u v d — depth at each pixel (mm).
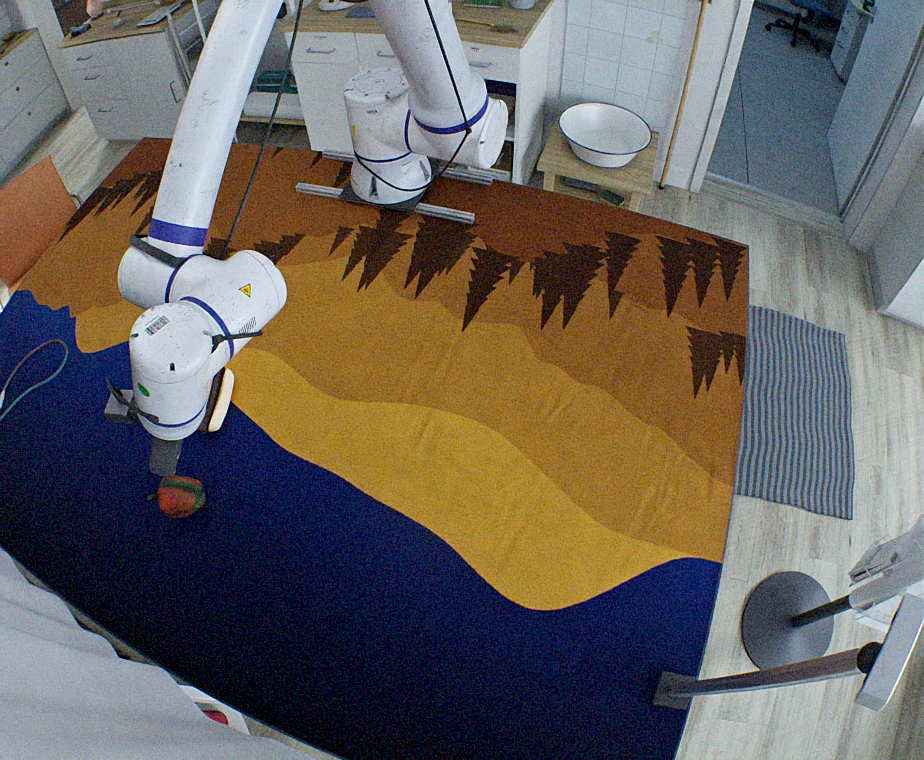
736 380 1099
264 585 902
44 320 1225
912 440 1923
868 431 1958
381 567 923
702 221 2562
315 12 2021
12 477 990
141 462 1020
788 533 1768
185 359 572
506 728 777
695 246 1294
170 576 902
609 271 1250
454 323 1180
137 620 852
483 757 752
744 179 2750
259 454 1032
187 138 649
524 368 1122
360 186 1324
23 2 2538
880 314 2275
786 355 2151
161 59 2384
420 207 1336
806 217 2610
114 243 1357
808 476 1870
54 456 1022
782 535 1766
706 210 2605
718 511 957
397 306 1206
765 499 1835
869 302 2312
